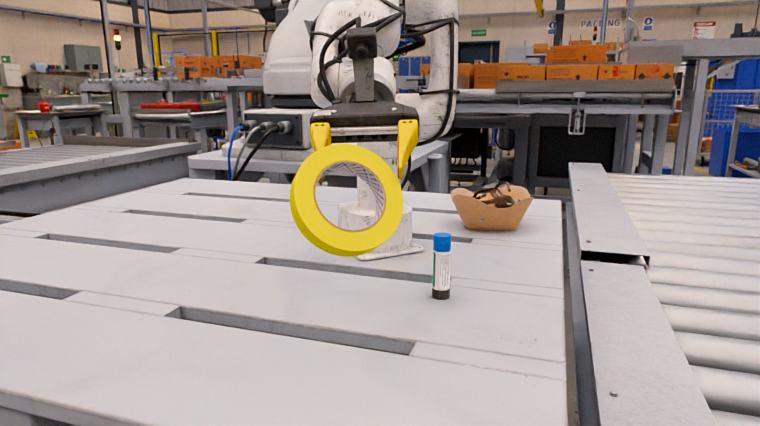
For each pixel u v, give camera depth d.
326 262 0.921
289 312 0.718
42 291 0.828
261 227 1.152
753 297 1.223
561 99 6.572
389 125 0.658
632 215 2.032
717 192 2.421
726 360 0.988
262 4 2.972
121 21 14.129
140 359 0.596
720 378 0.889
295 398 0.520
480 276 0.848
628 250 1.434
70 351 0.615
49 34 12.171
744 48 3.685
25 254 0.975
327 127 0.646
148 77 5.820
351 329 0.666
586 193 2.189
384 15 0.764
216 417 0.491
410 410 0.499
